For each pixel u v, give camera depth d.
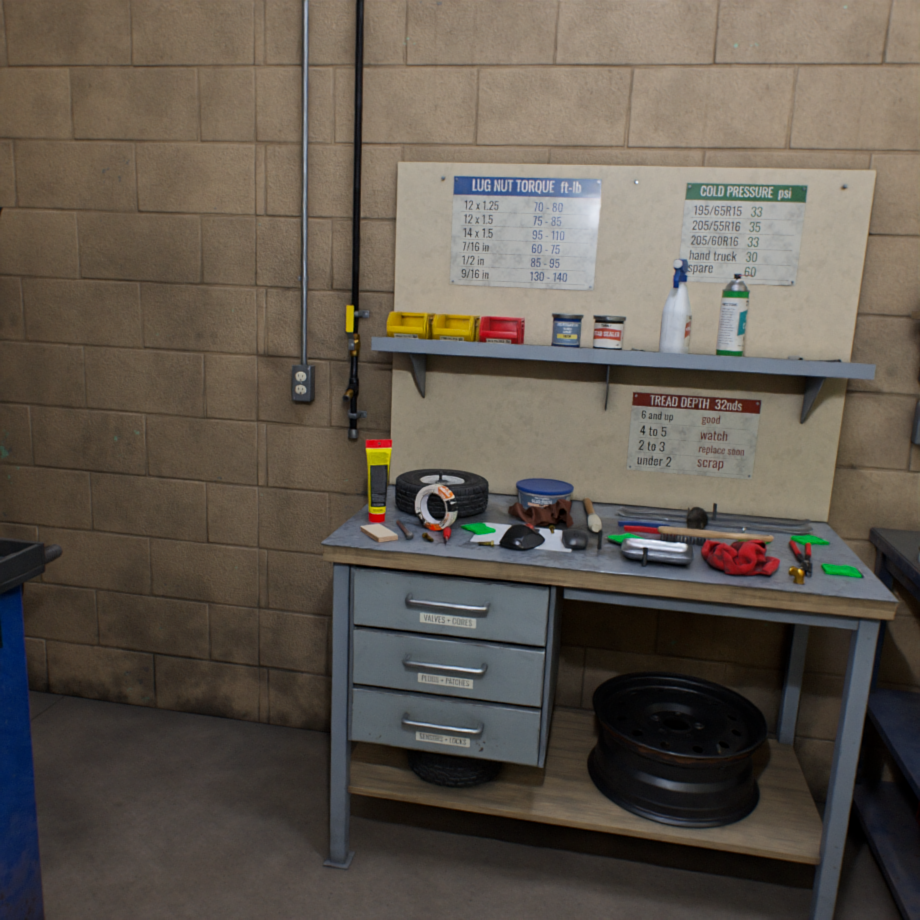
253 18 2.297
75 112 2.444
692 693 2.284
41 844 2.121
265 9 2.288
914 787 1.857
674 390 2.264
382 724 1.974
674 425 2.281
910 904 1.868
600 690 2.236
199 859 2.092
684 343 2.094
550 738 2.327
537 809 2.006
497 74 2.208
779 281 2.159
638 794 2.010
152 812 2.266
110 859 2.078
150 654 2.768
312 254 2.397
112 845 2.129
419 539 1.952
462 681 1.913
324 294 2.414
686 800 1.968
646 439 2.302
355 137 2.260
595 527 2.051
